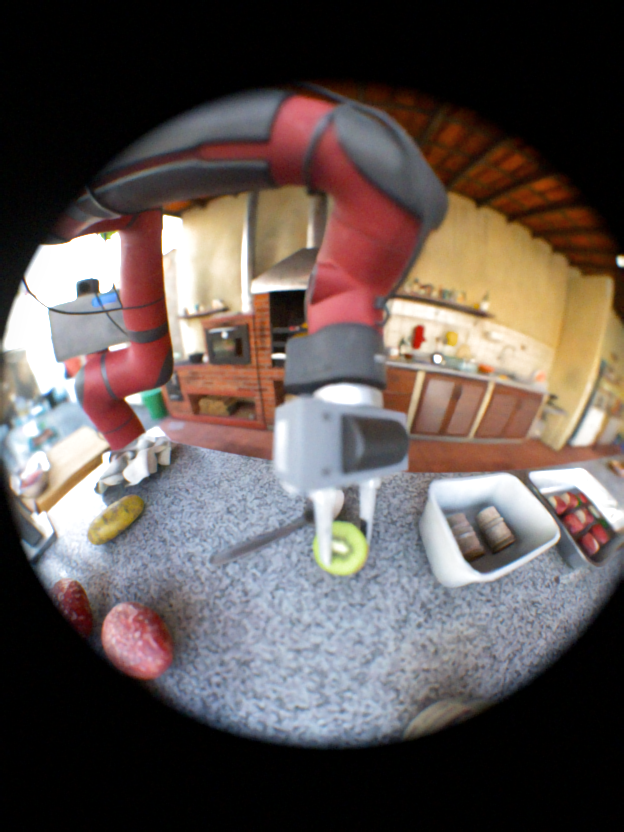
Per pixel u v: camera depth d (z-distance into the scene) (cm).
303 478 10.1
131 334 22.9
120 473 16.9
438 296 152.9
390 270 11.5
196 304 176.5
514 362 179.6
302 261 122.4
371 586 12.8
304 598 11.6
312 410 11.1
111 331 24.6
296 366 15.3
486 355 184.2
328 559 12.6
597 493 11.5
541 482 19.7
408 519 20.0
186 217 121.9
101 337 22.8
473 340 178.9
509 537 12.0
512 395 146.1
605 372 120.0
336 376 13.5
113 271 243.3
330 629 9.1
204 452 29.6
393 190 5.2
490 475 17.5
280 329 146.5
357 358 13.4
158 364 31.7
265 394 176.4
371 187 5.4
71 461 27.1
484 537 15.6
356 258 10.7
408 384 157.3
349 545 13.9
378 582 13.1
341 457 11.9
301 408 10.7
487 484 17.7
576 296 90.8
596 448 142.9
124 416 32.9
